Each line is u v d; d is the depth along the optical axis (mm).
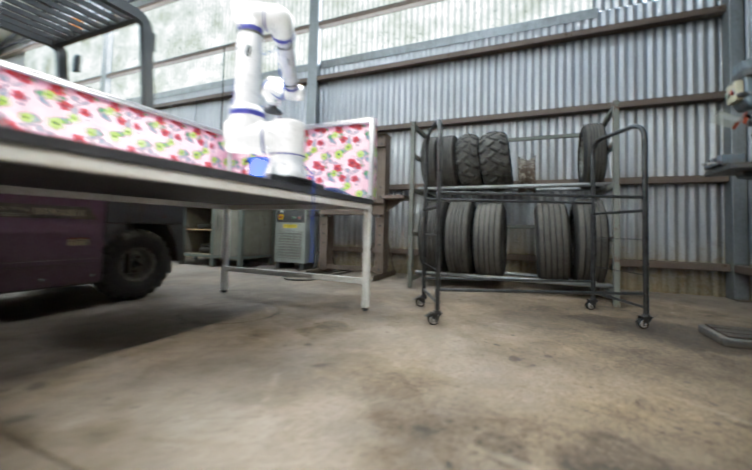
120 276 2425
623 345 1737
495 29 4073
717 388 1271
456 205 3357
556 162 3766
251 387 1195
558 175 3760
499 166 3178
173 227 2737
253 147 1656
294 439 908
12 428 928
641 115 3485
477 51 4048
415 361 1464
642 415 1069
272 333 1801
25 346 1535
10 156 750
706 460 862
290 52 1904
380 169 3934
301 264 4422
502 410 1080
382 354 1537
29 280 1950
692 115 3326
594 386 1264
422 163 3436
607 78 3616
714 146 3252
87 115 2035
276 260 4565
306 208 2569
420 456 852
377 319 2126
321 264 4174
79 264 2165
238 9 1660
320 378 1278
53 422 960
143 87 2556
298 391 1174
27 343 1573
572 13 3765
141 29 2548
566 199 3719
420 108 4392
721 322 2247
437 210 2059
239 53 1666
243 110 1630
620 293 2054
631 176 3496
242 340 1681
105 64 6867
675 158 3365
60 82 1881
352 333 1833
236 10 1659
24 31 2773
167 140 2474
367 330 1893
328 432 943
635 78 3523
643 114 3476
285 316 2147
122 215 2386
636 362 1511
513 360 1501
